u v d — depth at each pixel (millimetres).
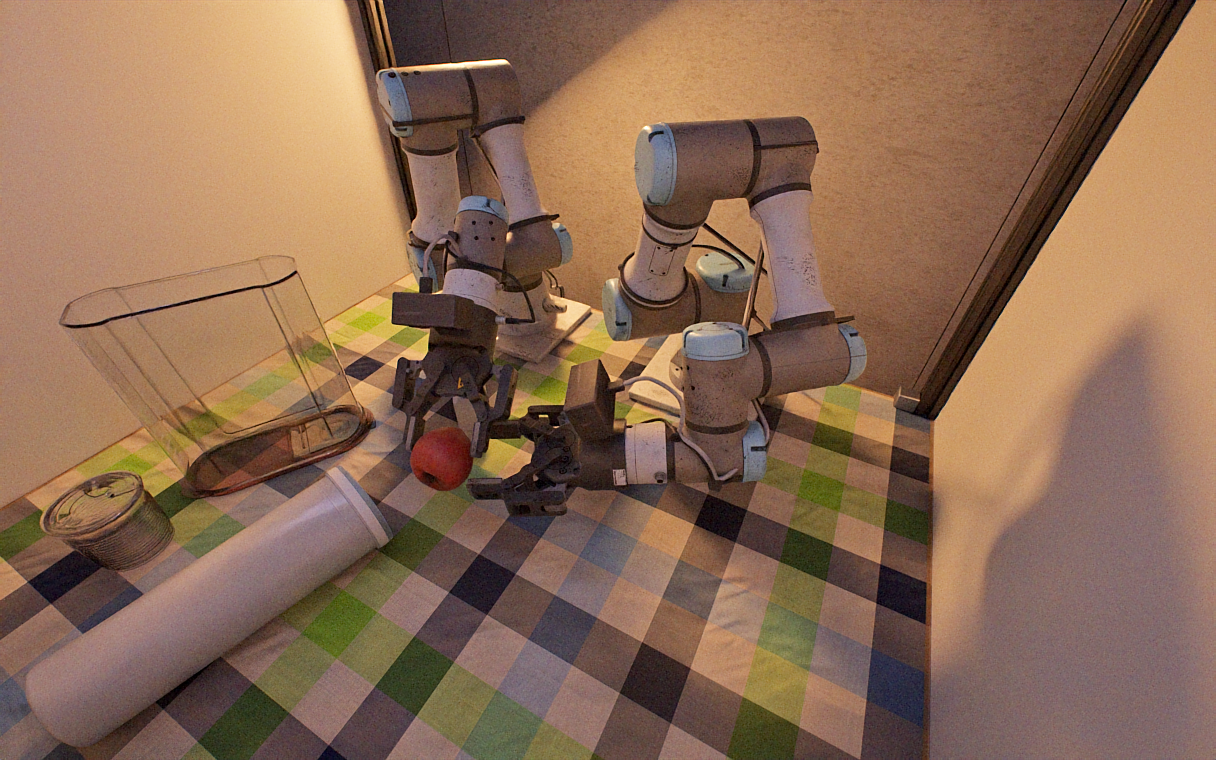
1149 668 259
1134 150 455
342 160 899
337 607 543
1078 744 287
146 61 627
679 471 492
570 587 563
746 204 1122
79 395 670
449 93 616
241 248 793
